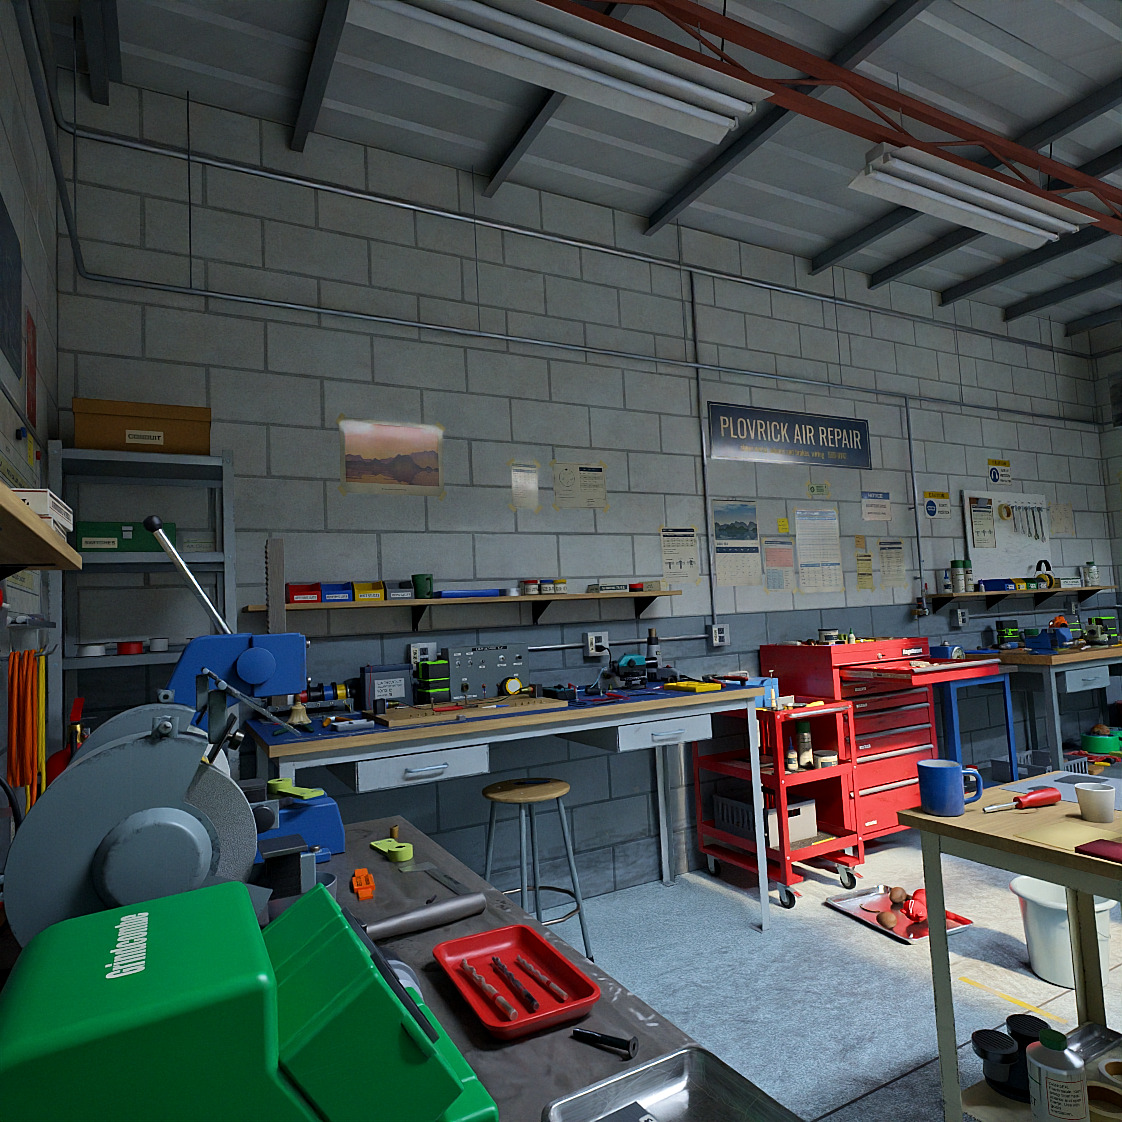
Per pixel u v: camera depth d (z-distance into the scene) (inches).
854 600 163.72
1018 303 198.44
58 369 96.89
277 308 110.73
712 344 150.72
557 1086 20.19
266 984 14.57
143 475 98.40
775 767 117.89
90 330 99.00
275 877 25.24
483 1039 22.65
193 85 104.67
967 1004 87.69
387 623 114.41
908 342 180.43
